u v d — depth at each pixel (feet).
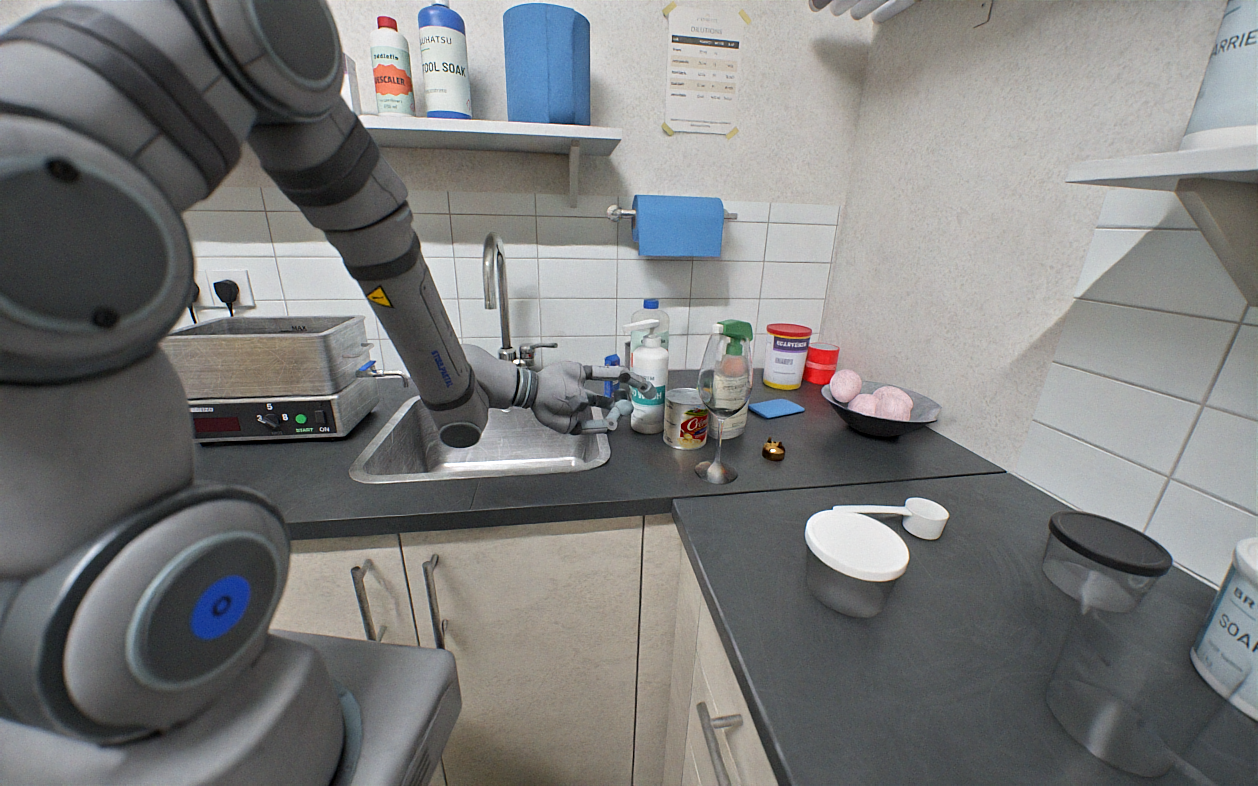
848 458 2.528
